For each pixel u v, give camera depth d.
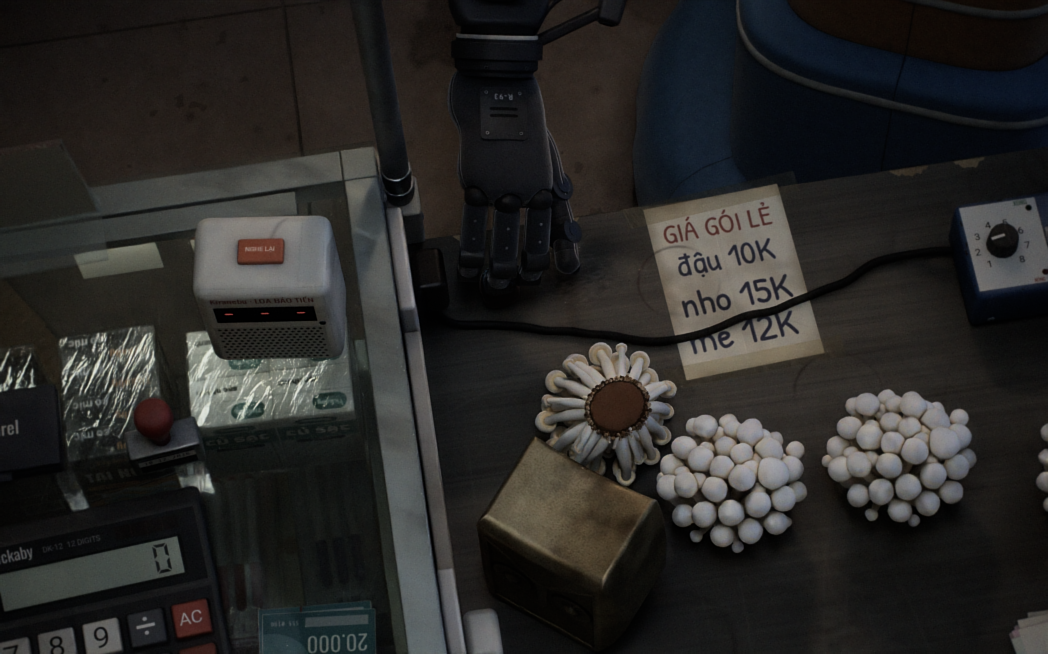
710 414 1.921
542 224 1.860
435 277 1.862
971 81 2.382
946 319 1.946
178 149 2.916
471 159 1.849
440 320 1.940
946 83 2.383
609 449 1.887
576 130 2.904
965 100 2.378
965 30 2.337
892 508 1.824
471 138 1.853
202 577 1.690
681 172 2.681
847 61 2.397
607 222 1.993
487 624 1.748
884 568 1.864
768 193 1.998
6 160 1.689
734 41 2.733
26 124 2.938
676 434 1.915
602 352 1.887
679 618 1.854
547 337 1.954
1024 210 1.921
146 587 1.688
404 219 1.893
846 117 2.456
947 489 1.826
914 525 1.845
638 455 1.857
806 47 2.406
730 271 1.970
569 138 2.900
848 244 1.976
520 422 1.925
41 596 1.685
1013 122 2.390
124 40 2.981
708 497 1.811
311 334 1.736
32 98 2.953
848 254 1.973
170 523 1.691
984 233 1.914
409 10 2.981
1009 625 1.841
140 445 1.721
